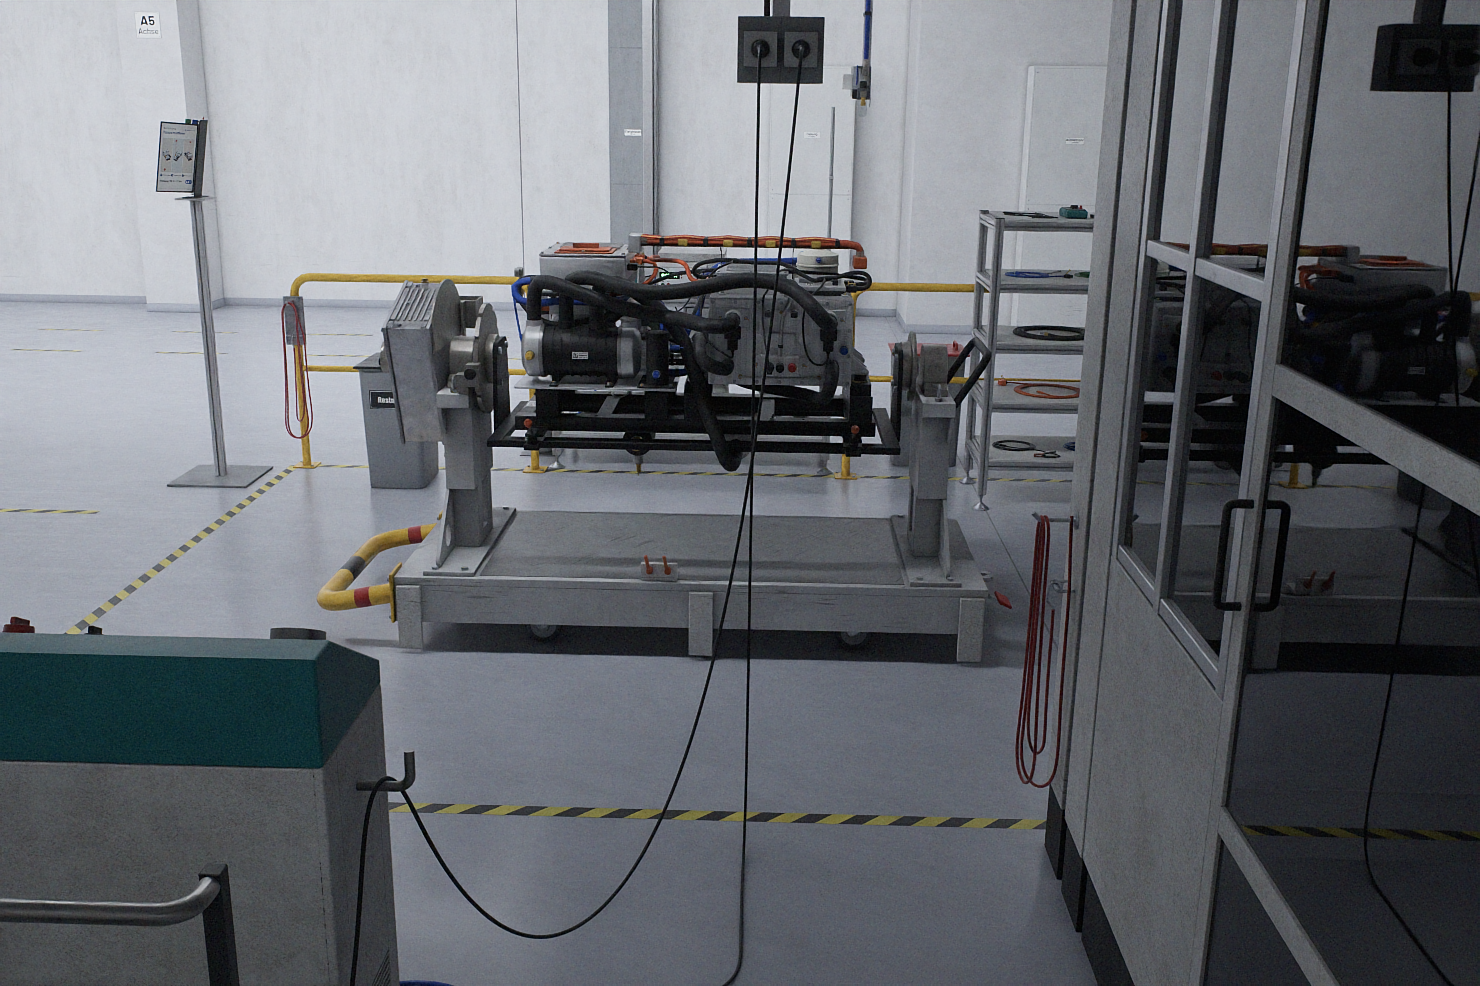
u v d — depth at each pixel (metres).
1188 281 2.351
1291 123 1.899
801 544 4.930
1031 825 3.554
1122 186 2.794
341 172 11.954
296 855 1.925
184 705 1.867
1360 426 1.651
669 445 4.488
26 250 12.227
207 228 11.888
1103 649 2.887
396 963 2.290
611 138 11.544
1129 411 2.721
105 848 1.932
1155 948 2.464
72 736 1.885
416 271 12.171
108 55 11.745
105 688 1.864
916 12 10.943
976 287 6.527
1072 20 10.582
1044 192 10.691
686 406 4.527
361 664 2.055
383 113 11.806
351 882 2.028
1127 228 2.748
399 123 11.825
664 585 4.526
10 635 1.911
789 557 4.786
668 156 11.831
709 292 4.276
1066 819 3.185
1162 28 2.542
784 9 3.042
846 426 4.544
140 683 1.860
